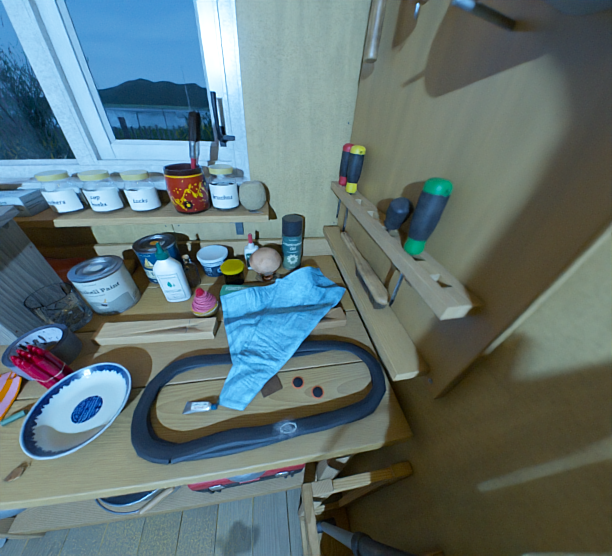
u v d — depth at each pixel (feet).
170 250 1.957
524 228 0.629
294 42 1.522
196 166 1.713
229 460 1.062
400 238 1.140
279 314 1.741
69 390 1.211
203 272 2.246
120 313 1.748
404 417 1.270
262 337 1.575
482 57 0.710
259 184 1.896
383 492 1.738
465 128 0.797
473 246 0.798
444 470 1.064
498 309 0.718
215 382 1.365
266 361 1.437
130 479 0.973
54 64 1.456
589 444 0.542
